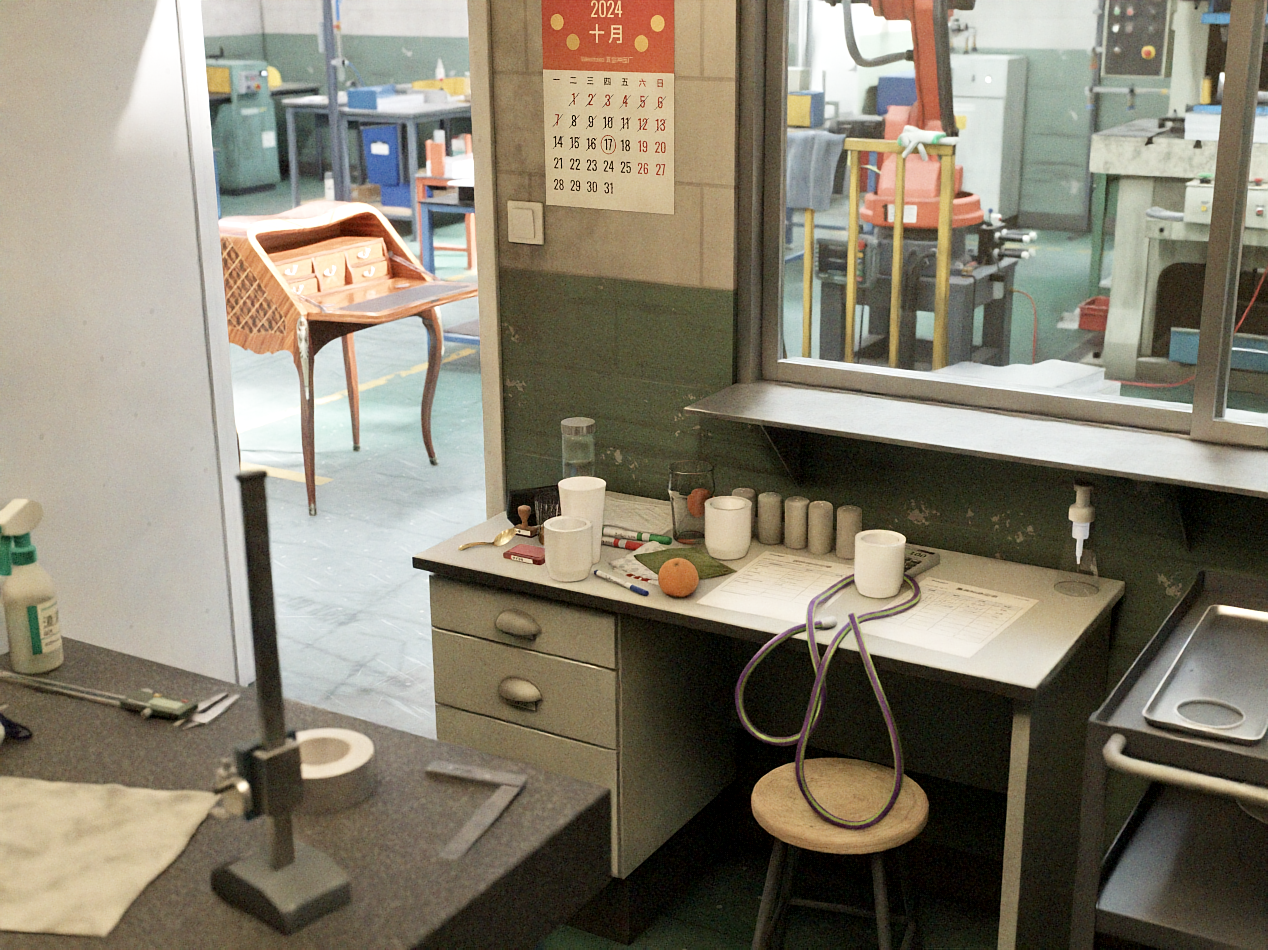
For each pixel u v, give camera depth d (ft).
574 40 10.741
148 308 12.621
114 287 12.317
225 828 6.440
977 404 10.263
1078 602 9.463
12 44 11.266
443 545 10.474
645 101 10.595
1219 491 9.391
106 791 6.693
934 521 10.345
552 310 11.396
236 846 6.309
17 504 7.690
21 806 6.586
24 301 11.669
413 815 6.524
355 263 19.458
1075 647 8.969
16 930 5.765
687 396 11.024
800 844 8.897
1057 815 9.382
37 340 11.813
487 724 10.448
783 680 10.996
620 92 10.670
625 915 10.501
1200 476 8.857
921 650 8.835
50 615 7.822
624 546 10.358
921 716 10.535
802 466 10.721
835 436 10.541
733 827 11.778
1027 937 9.198
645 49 10.497
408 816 6.516
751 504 10.145
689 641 10.583
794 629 9.022
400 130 39.247
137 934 5.746
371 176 44.467
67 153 11.780
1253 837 8.429
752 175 10.427
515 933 6.245
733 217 10.499
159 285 12.676
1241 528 9.383
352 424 20.958
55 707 7.494
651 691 10.232
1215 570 9.522
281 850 5.860
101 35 11.868
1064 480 9.842
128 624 12.945
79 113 11.813
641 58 10.528
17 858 6.220
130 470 12.720
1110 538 9.792
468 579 10.116
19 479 11.869
